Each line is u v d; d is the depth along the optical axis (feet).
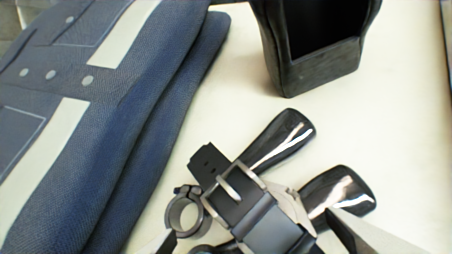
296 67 0.571
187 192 0.573
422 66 0.597
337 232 0.357
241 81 0.762
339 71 0.625
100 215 0.531
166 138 0.644
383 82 0.609
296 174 0.567
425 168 0.491
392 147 0.529
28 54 0.847
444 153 0.493
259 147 0.569
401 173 0.500
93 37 0.749
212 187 0.338
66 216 0.467
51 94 0.666
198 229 0.522
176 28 0.660
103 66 0.650
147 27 0.680
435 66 0.587
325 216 0.412
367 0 0.467
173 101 0.680
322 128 0.601
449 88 0.551
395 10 0.706
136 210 0.586
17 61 0.853
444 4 0.629
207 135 0.702
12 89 0.757
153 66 0.619
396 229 0.458
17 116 0.676
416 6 0.689
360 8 0.547
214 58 0.855
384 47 0.657
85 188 0.492
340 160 0.551
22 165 0.559
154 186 0.623
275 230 0.286
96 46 0.715
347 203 0.455
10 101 0.723
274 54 0.544
